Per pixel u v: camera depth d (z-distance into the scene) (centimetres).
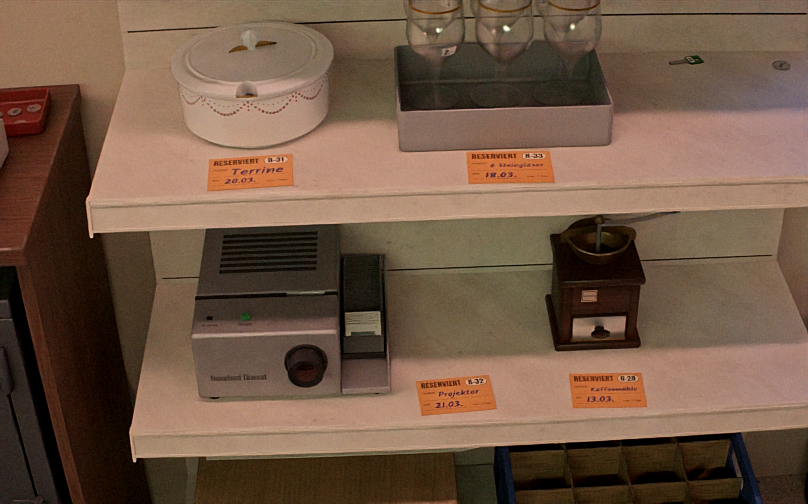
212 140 172.2
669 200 166.3
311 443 187.0
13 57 196.8
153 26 188.1
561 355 197.5
